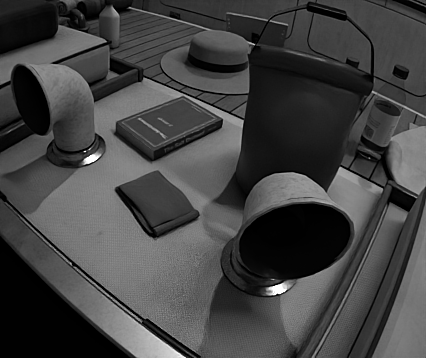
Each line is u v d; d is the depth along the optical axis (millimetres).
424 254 449
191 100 874
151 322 424
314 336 438
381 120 745
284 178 416
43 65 563
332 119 545
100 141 745
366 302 523
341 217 400
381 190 745
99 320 404
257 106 575
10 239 472
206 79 996
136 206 616
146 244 571
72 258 531
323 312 471
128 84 950
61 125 642
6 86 704
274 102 561
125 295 497
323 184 617
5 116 734
